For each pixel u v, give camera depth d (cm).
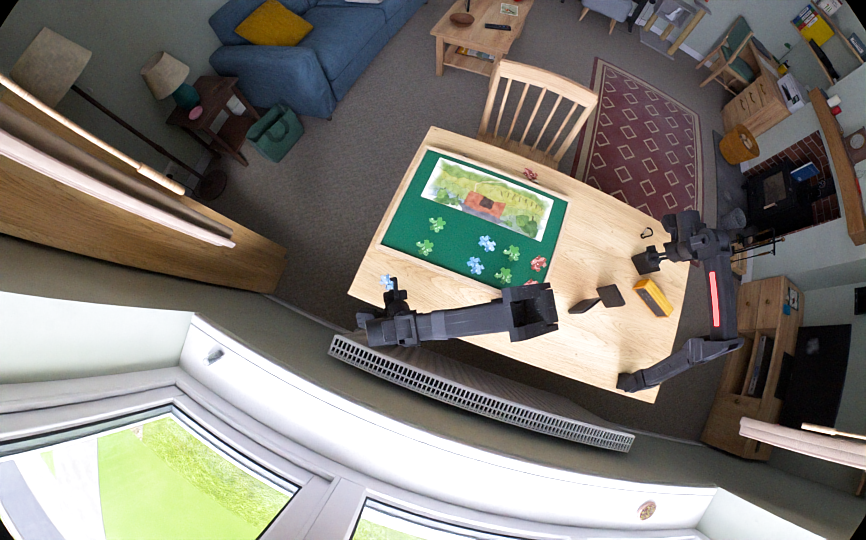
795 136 107.3
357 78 174.8
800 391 83.4
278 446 55.6
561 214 85.1
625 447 77.4
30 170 23.6
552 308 45.6
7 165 17.2
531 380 151.3
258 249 130.3
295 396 62.9
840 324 67.3
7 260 19.0
